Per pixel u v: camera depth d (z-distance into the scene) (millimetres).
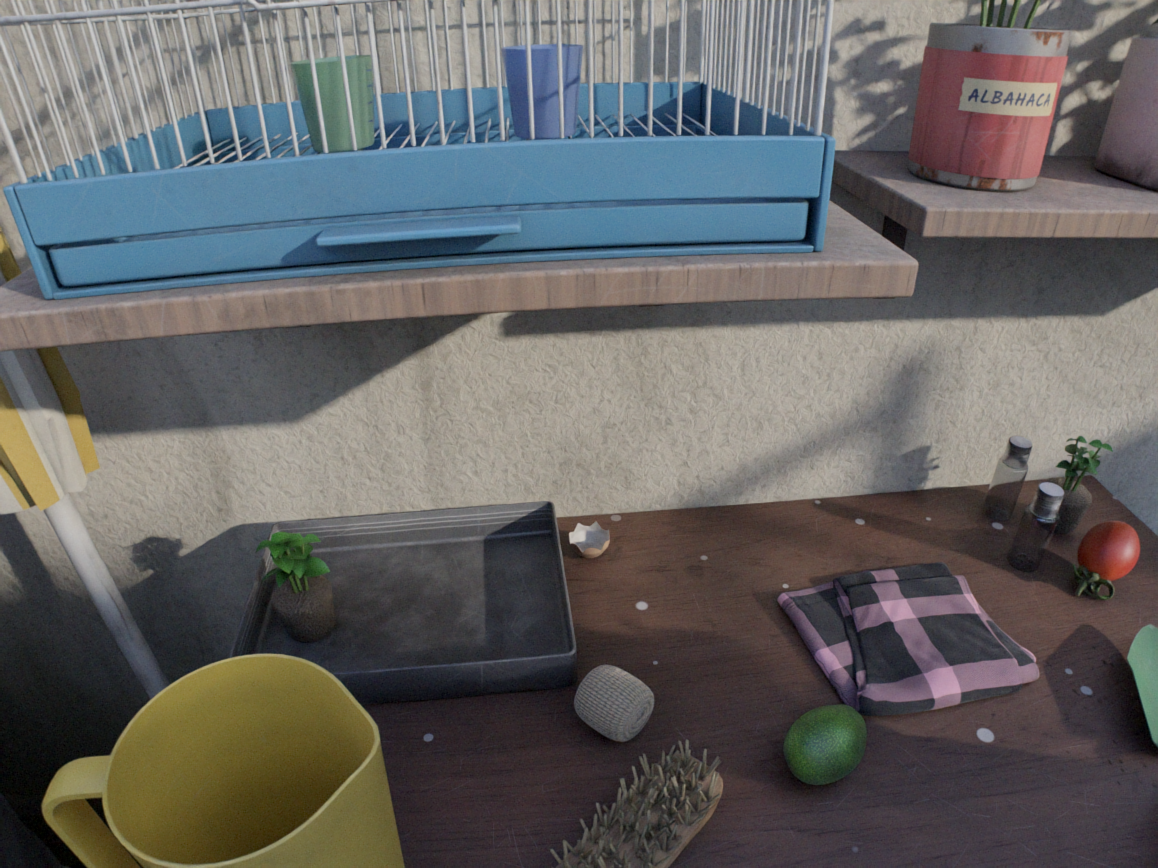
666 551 792
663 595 735
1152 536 780
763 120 357
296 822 464
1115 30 609
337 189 352
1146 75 534
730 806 536
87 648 918
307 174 346
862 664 641
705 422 804
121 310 358
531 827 526
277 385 738
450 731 601
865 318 752
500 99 342
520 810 538
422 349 731
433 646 679
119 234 351
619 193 365
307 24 316
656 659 665
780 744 582
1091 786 528
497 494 833
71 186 336
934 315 756
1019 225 488
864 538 799
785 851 503
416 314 375
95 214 345
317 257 371
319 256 371
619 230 378
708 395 786
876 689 603
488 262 379
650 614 713
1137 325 782
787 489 864
